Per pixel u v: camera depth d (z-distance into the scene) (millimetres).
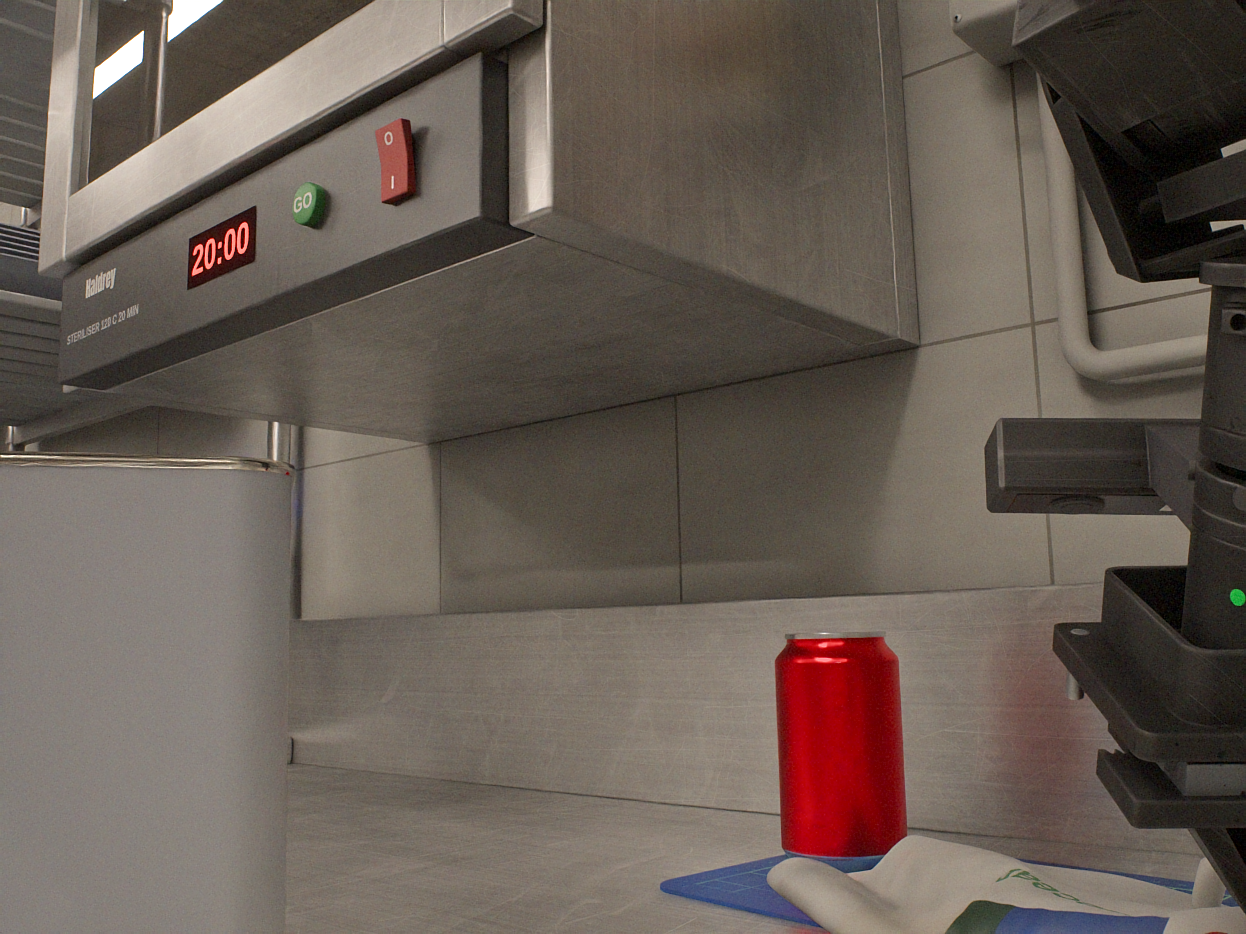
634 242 568
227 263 684
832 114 732
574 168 537
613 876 599
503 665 981
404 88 589
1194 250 281
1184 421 372
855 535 810
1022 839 670
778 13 696
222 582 305
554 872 612
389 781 1019
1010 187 756
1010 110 761
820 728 578
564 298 659
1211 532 274
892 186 785
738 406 890
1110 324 704
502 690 979
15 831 281
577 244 568
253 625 307
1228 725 257
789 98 694
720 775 819
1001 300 753
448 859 654
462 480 1102
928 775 714
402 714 1067
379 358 790
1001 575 736
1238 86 258
